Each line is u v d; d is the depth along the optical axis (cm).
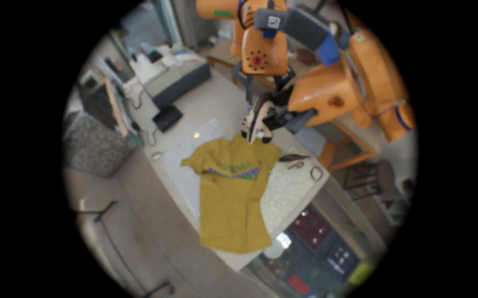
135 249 117.4
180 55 59.2
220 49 96.1
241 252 46.7
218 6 27.4
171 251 120.5
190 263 117.3
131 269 108.1
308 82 17.7
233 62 90.3
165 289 104.1
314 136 137.2
